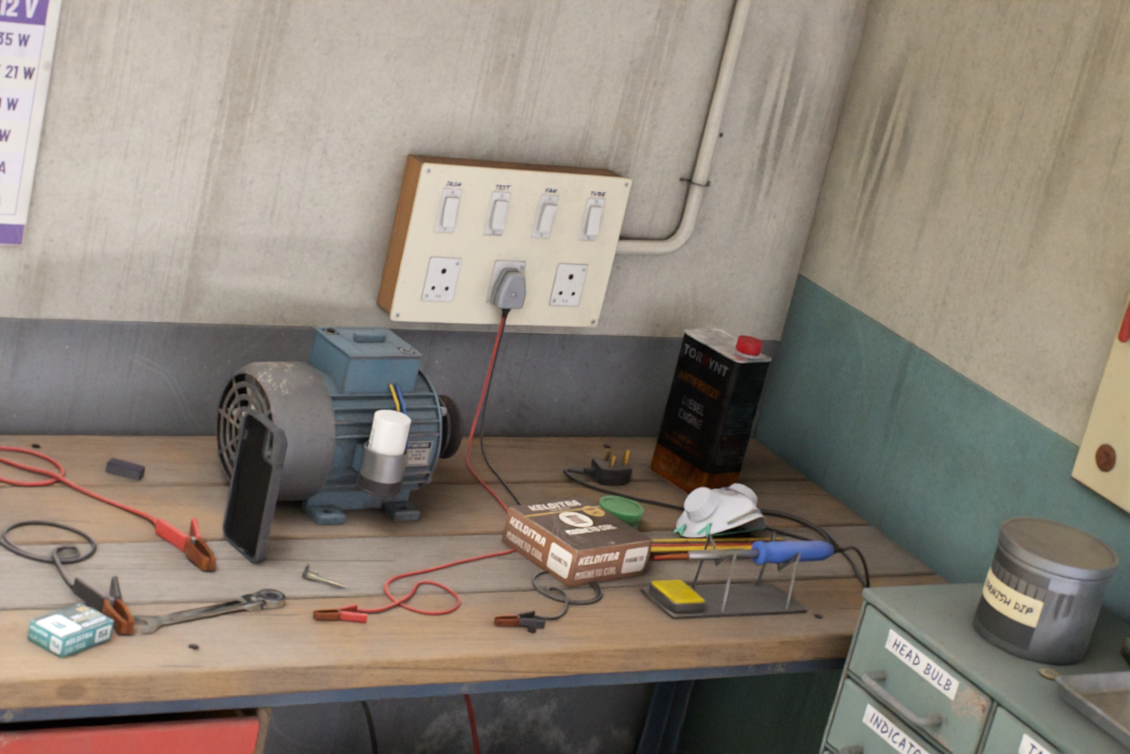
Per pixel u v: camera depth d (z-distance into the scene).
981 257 2.959
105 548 2.505
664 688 3.378
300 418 2.628
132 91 2.672
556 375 3.130
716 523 2.871
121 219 2.728
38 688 2.218
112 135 2.681
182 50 2.682
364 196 2.877
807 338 3.248
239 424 2.682
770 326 3.281
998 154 2.935
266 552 2.587
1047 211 2.863
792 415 3.273
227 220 2.797
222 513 2.657
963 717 2.491
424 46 2.836
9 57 2.575
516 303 2.959
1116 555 2.561
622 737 3.452
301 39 2.751
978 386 2.962
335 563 2.600
